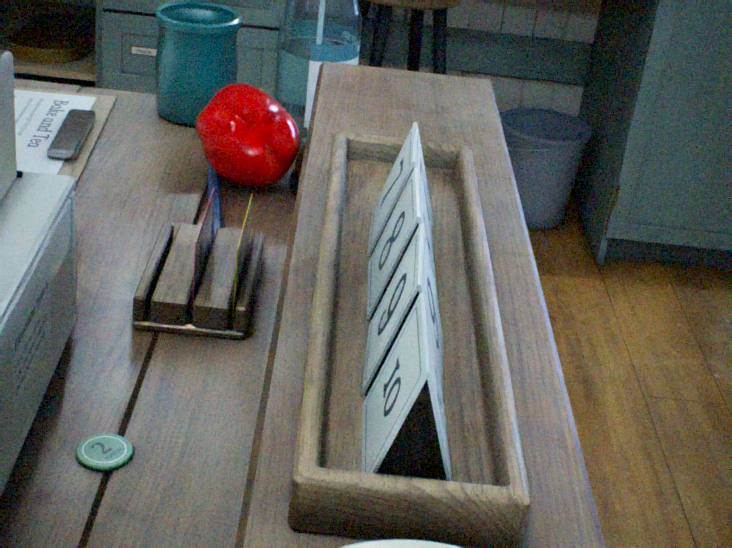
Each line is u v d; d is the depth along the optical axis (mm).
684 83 2770
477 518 359
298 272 517
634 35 2866
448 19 3355
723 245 2960
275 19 2714
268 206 916
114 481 598
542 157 3044
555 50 3326
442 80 785
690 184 2890
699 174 2877
